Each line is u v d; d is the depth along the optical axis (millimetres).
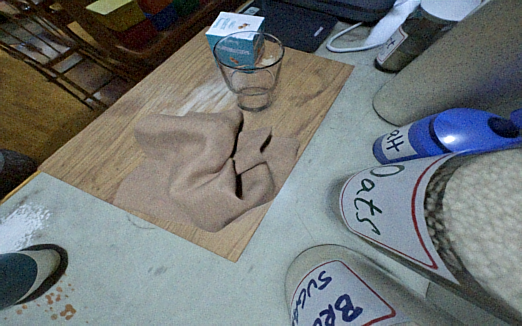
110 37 1193
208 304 173
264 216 204
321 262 153
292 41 295
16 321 167
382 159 219
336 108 263
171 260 187
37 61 756
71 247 192
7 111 1324
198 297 175
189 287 178
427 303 99
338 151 236
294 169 226
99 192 195
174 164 172
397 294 102
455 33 151
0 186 953
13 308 171
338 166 228
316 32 303
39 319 168
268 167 177
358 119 256
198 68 268
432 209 81
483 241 70
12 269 146
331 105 243
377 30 333
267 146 202
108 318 168
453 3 187
